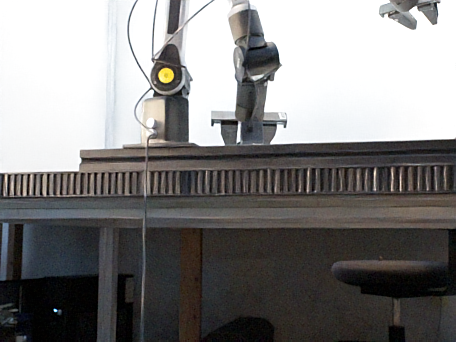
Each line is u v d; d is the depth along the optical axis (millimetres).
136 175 984
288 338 2896
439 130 1810
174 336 3016
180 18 1083
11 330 1746
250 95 1110
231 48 1987
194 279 2556
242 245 2994
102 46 2027
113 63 2069
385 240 2850
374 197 934
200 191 957
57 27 1735
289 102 1923
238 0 1083
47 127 1671
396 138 1836
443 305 2741
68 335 2606
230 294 2979
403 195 925
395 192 888
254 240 2983
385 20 1883
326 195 936
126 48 2073
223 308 2979
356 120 1869
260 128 1118
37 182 1023
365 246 2866
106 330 1917
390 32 1875
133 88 2050
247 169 942
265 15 1973
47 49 1678
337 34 1912
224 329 2473
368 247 2863
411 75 1846
